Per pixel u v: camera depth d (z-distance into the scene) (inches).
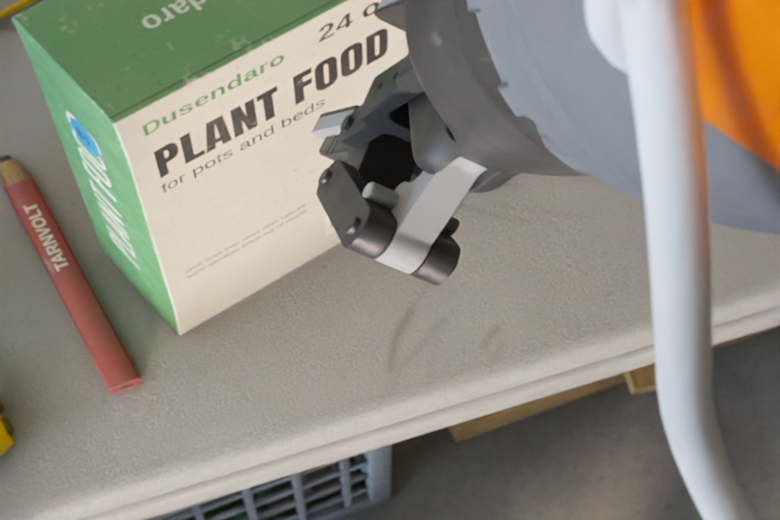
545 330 28.19
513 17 9.64
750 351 59.67
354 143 16.23
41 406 27.41
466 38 11.82
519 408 56.91
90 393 27.54
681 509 56.44
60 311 28.37
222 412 27.36
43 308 28.40
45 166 29.96
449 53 12.21
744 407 58.49
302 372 27.76
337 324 28.24
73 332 28.15
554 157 12.38
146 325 28.23
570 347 28.04
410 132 15.54
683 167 6.97
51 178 29.82
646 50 6.52
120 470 26.81
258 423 27.26
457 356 27.92
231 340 28.08
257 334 28.14
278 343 28.05
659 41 6.48
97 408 27.40
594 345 28.10
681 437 8.49
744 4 6.41
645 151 6.98
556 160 12.46
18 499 26.54
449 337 28.11
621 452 57.56
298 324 28.24
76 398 27.49
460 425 56.51
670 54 6.53
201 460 26.93
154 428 27.21
